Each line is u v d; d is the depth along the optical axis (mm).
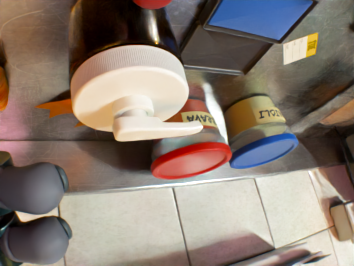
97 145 462
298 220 604
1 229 69
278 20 274
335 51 373
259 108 428
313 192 672
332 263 587
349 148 769
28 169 66
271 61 367
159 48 190
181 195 509
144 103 200
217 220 515
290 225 586
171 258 442
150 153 499
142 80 187
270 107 433
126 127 191
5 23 216
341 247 626
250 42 317
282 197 616
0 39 230
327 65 405
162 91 204
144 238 440
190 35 282
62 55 273
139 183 462
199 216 503
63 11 225
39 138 416
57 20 232
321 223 633
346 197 729
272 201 597
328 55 379
